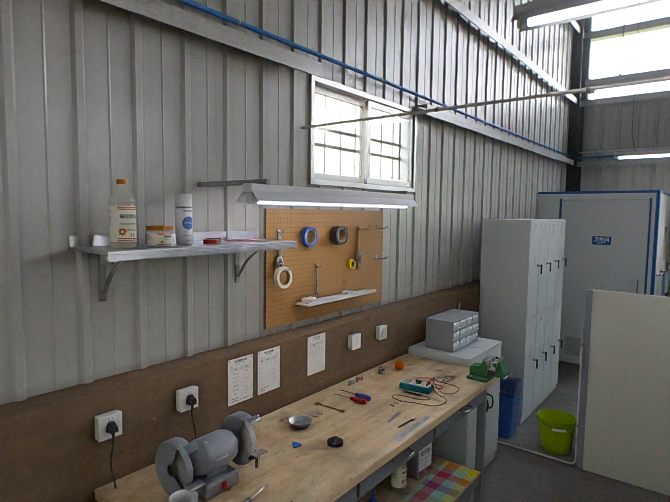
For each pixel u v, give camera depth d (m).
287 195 1.960
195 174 2.143
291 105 2.581
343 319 2.942
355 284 3.102
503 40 4.646
